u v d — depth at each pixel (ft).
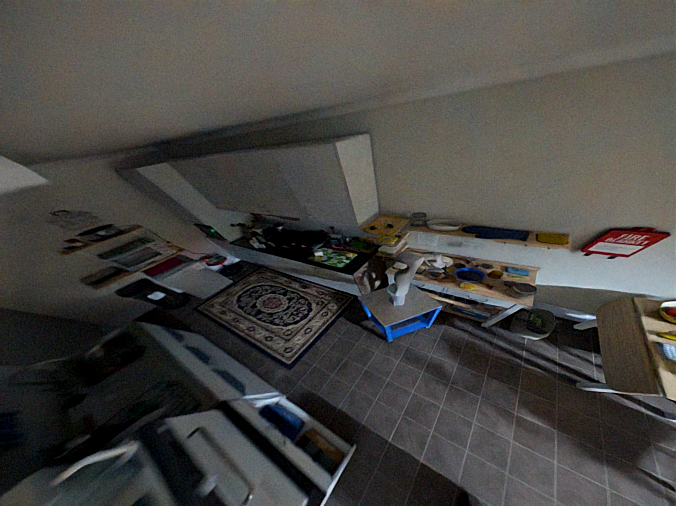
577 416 4.189
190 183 6.534
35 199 5.624
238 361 6.358
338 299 7.883
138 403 3.300
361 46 0.693
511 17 0.673
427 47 0.853
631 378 3.343
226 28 0.429
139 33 0.391
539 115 2.482
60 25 0.331
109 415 3.482
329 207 4.519
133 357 5.035
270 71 0.792
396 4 0.456
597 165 2.666
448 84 2.488
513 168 3.101
